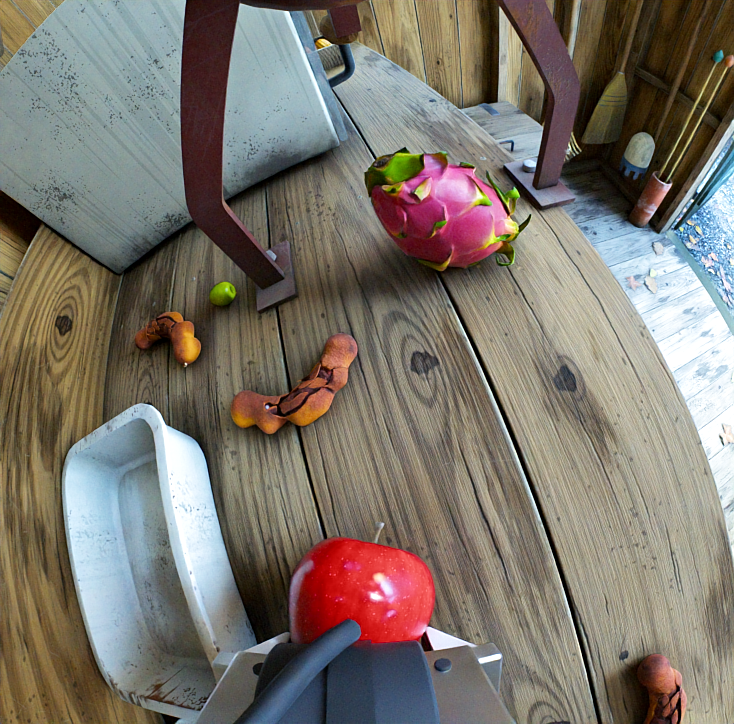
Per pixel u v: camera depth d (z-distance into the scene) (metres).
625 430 0.160
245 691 0.054
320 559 0.113
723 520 0.119
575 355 0.183
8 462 0.126
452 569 0.155
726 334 0.877
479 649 0.094
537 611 0.135
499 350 0.195
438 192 0.148
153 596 0.174
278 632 0.157
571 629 0.125
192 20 0.062
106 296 0.296
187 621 0.163
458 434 0.182
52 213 0.192
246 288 0.261
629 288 1.050
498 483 0.168
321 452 0.195
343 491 0.184
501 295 0.208
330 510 0.181
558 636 0.126
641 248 1.094
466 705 0.052
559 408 0.174
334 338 0.198
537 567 0.145
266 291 0.245
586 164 1.273
